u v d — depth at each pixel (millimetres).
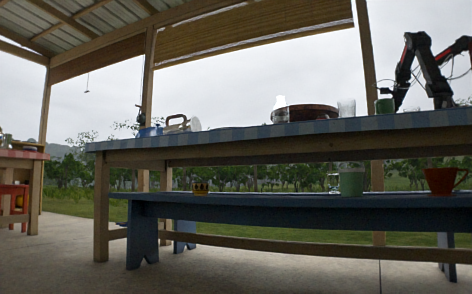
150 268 1592
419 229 1026
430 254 1181
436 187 1003
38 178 2421
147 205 1664
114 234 1796
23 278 1278
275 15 2583
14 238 2159
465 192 1255
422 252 1197
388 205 985
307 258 1836
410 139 1018
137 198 1543
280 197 1253
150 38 3257
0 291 1115
